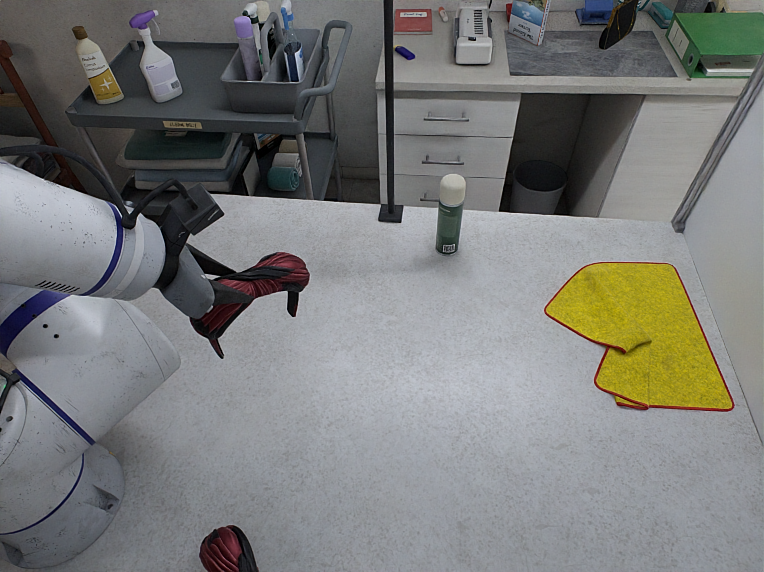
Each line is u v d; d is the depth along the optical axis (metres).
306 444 0.935
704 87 1.664
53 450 0.716
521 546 0.815
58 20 1.955
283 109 1.617
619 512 0.845
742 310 1.002
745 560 0.797
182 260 0.594
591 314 1.107
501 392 0.994
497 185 2.048
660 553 0.805
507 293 1.157
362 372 1.031
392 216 1.321
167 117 1.590
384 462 0.909
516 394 0.990
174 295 0.587
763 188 0.970
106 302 0.816
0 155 0.482
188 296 0.584
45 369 0.732
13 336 0.744
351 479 0.891
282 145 2.014
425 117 1.811
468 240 1.272
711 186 1.154
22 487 0.698
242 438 0.947
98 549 0.831
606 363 1.021
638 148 1.867
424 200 2.086
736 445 0.914
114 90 1.680
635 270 1.188
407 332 1.093
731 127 1.077
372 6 2.140
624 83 1.693
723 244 1.086
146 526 0.852
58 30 1.984
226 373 1.039
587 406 0.970
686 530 0.826
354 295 1.165
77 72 2.107
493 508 0.854
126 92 1.746
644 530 0.827
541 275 1.189
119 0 1.875
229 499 0.875
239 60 1.695
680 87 1.671
